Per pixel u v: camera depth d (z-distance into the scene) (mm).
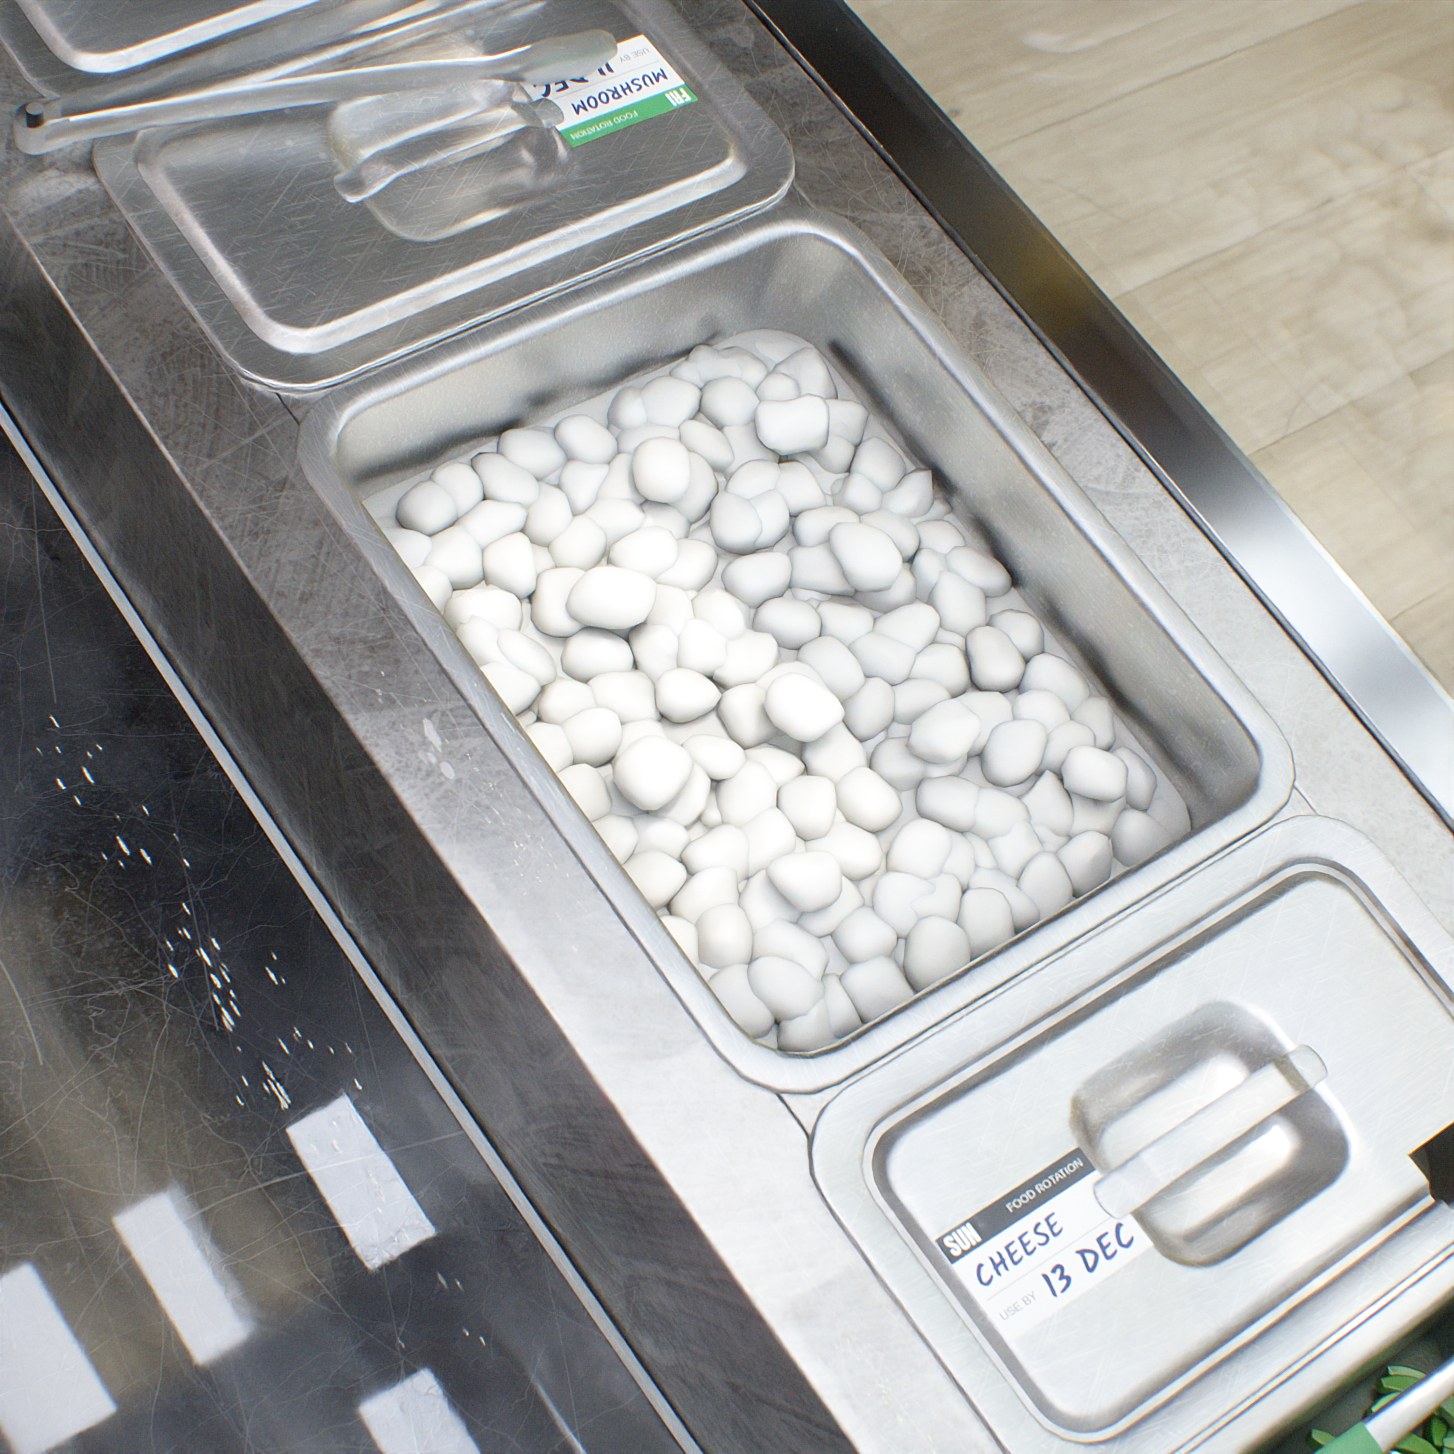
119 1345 940
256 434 992
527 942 909
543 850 928
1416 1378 921
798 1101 900
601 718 1006
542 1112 945
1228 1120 916
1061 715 1048
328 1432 940
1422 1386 871
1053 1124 910
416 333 1026
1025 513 1069
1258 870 980
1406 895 988
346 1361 954
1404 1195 923
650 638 1030
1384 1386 916
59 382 1051
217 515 971
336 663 949
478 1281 980
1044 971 940
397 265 1042
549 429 1080
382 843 962
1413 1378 921
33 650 1075
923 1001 926
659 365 1113
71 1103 982
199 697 1071
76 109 1042
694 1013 905
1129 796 1045
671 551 1053
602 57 1098
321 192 1053
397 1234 983
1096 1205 898
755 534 1064
